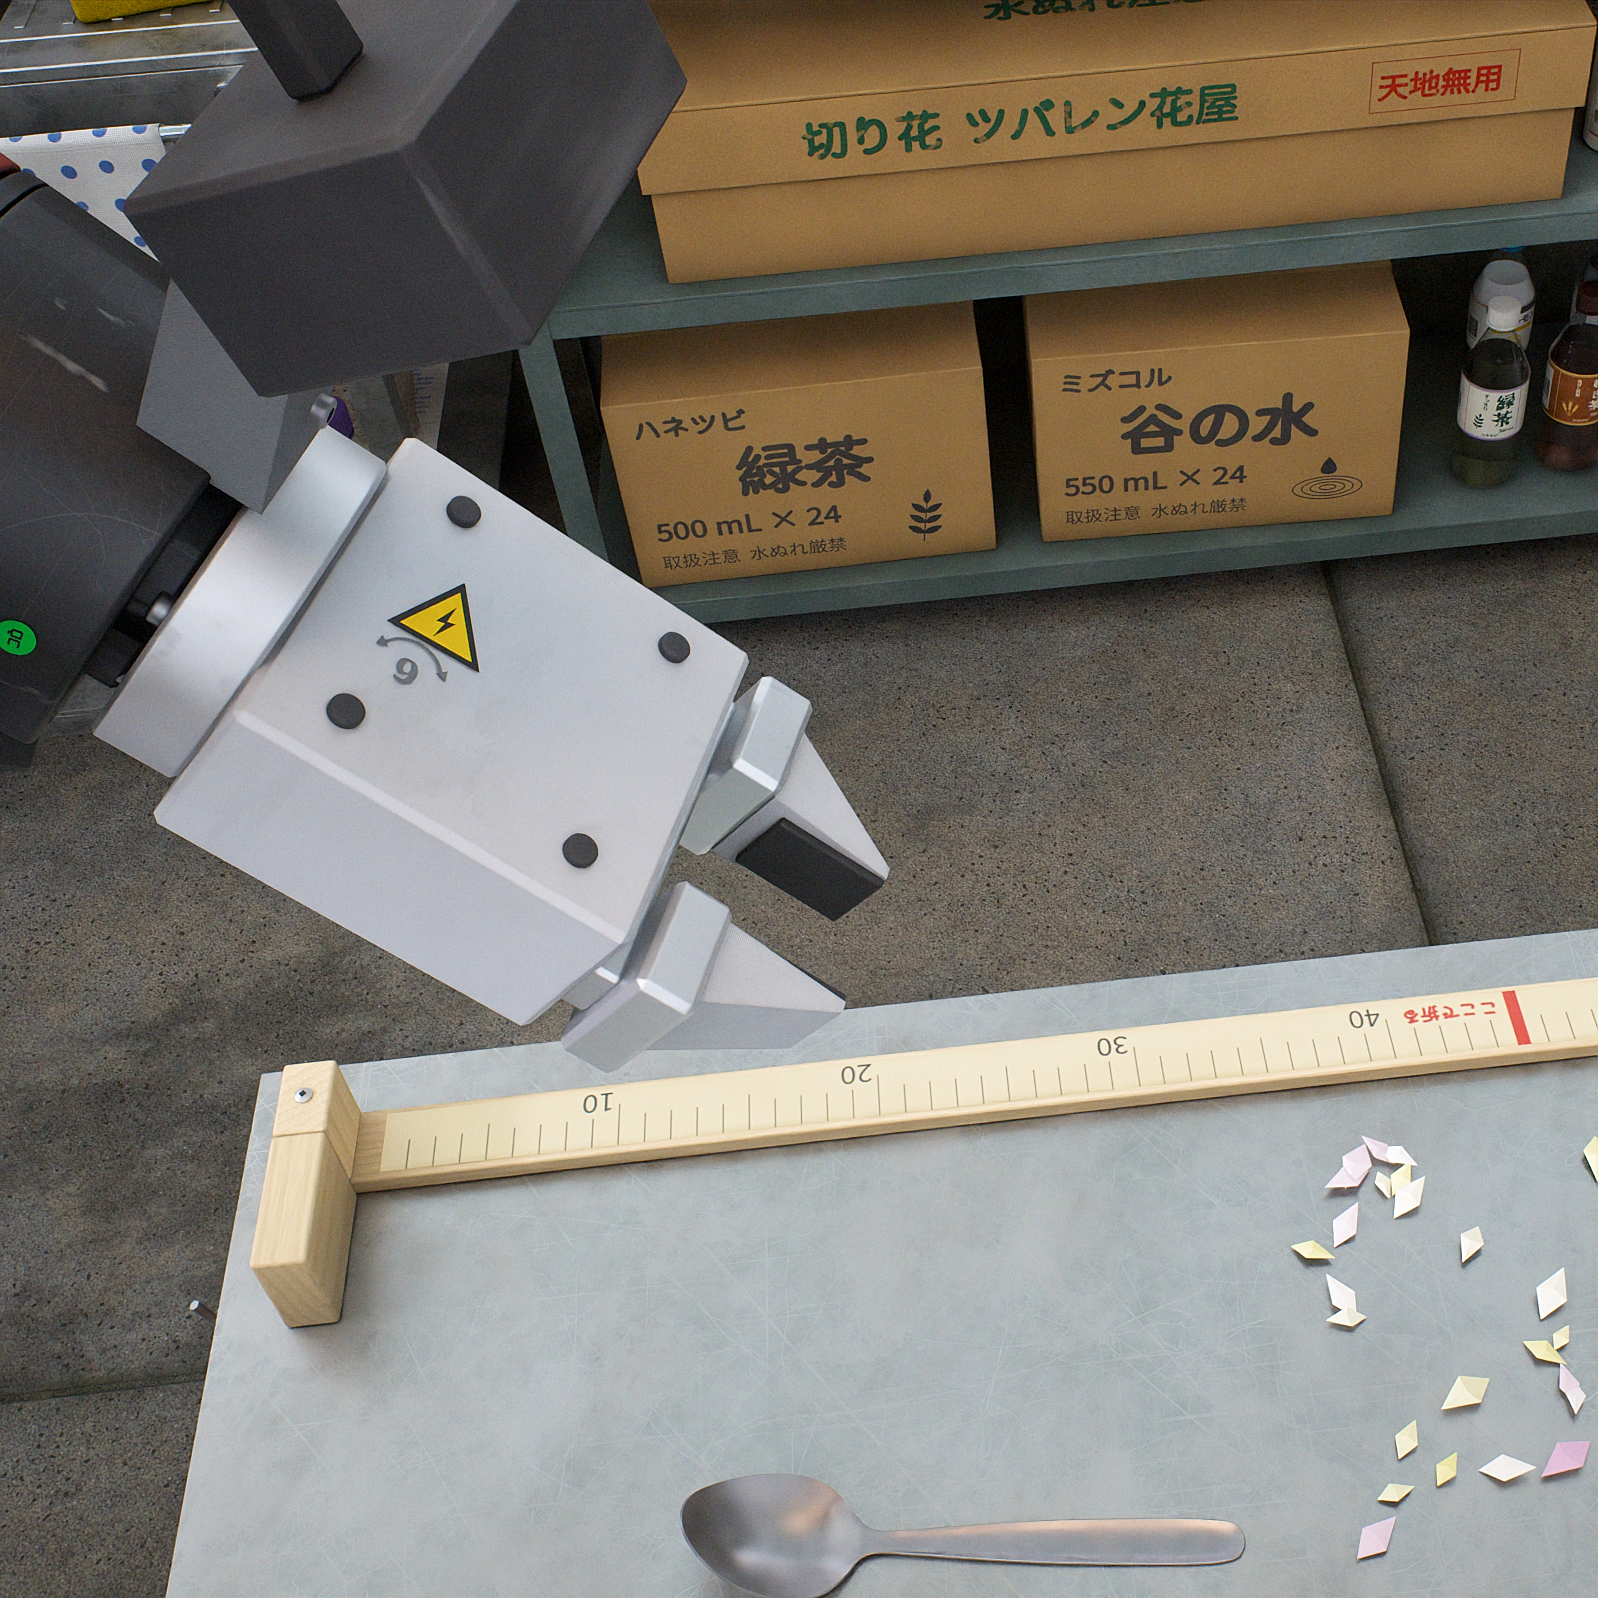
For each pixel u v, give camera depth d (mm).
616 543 2225
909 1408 756
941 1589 712
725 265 1907
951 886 2017
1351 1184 806
